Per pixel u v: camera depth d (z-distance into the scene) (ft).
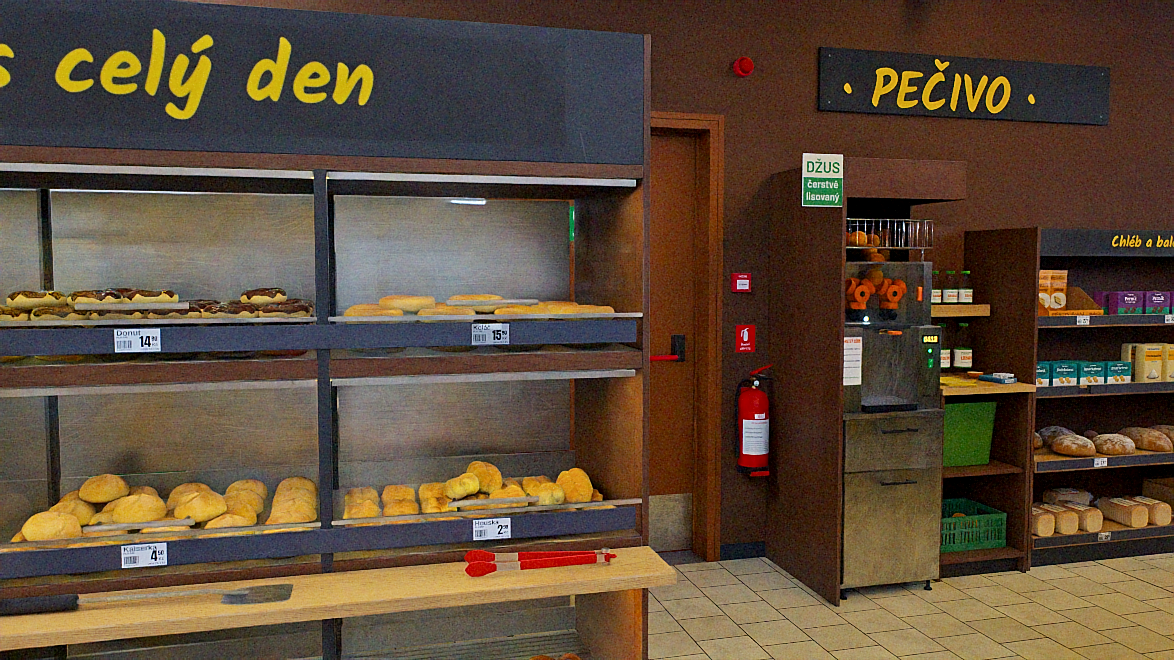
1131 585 12.880
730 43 13.499
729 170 13.617
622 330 5.607
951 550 13.385
